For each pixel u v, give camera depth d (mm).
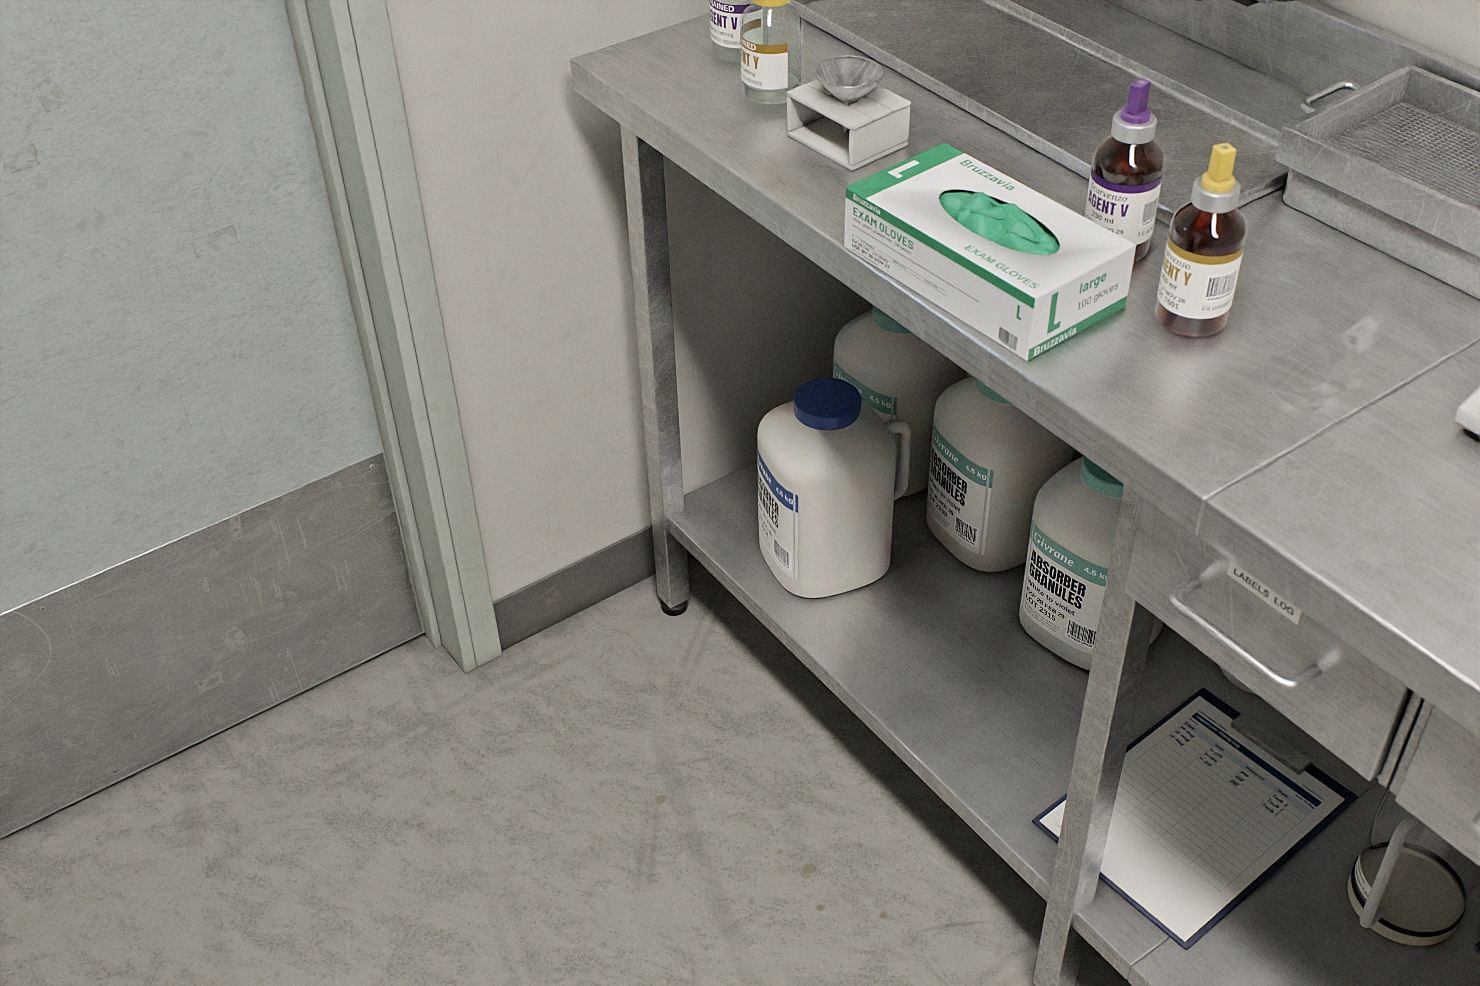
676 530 2240
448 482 2077
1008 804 1857
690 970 1927
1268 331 1366
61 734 2054
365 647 2295
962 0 1870
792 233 1543
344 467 2095
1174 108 1661
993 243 1361
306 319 1936
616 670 2298
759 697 2253
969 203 1403
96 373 1808
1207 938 1717
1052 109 1666
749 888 2013
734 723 2218
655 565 2339
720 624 2363
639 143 1850
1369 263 1441
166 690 2118
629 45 1807
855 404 1988
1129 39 1791
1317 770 1879
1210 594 1280
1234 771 1879
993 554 2120
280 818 2112
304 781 2158
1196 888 1758
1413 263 1429
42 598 1926
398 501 2166
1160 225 1497
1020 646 2045
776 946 1949
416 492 2116
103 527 1924
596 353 2127
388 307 1882
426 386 1969
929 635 2063
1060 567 1937
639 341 2065
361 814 2114
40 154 1637
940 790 1894
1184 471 1230
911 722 1954
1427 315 1379
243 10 1682
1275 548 1165
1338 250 1458
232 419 1951
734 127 1658
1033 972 1915
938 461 2112
